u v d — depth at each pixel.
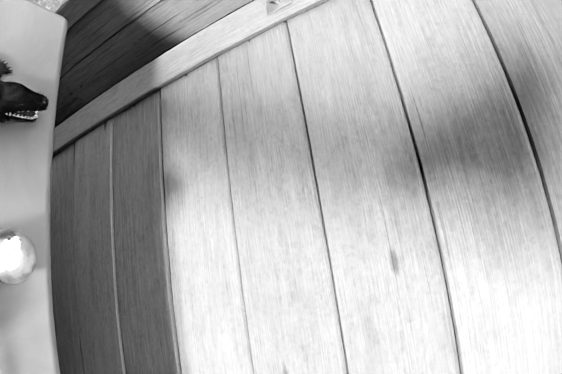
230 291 0.548
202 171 0.616
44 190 0.363
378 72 0.506
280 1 0.594
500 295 0.383
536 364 0.344
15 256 0.279
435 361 0.400
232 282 0.549
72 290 0.726
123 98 0.738
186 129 0.652
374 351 0.436
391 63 0.503
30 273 0.295
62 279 0.750
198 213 0.603
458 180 0.432
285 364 0.484
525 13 0.423
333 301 0.475
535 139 0.397
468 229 0.416
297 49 0.576
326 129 0.526
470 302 0.397
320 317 0.477
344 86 0.526
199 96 0.654
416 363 0.409
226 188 0.587
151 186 0.665
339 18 0.552
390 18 0.513
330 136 0.521
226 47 0.633
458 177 0.432
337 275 0.478
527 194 0.390
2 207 0.319
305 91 0.554
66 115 1.089
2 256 0.273
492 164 0.416
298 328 0.487
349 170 0.499
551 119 0.390
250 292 0.531
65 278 0.745
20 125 0.355
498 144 0.416
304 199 0.521
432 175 0.448
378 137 0.489
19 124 0.354
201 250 0.586
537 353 0.347
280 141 0.557
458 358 0.394
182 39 0.901
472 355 0.382
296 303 0.496
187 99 0.666
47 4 1.280
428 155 0.454
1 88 0.310
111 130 0.756
